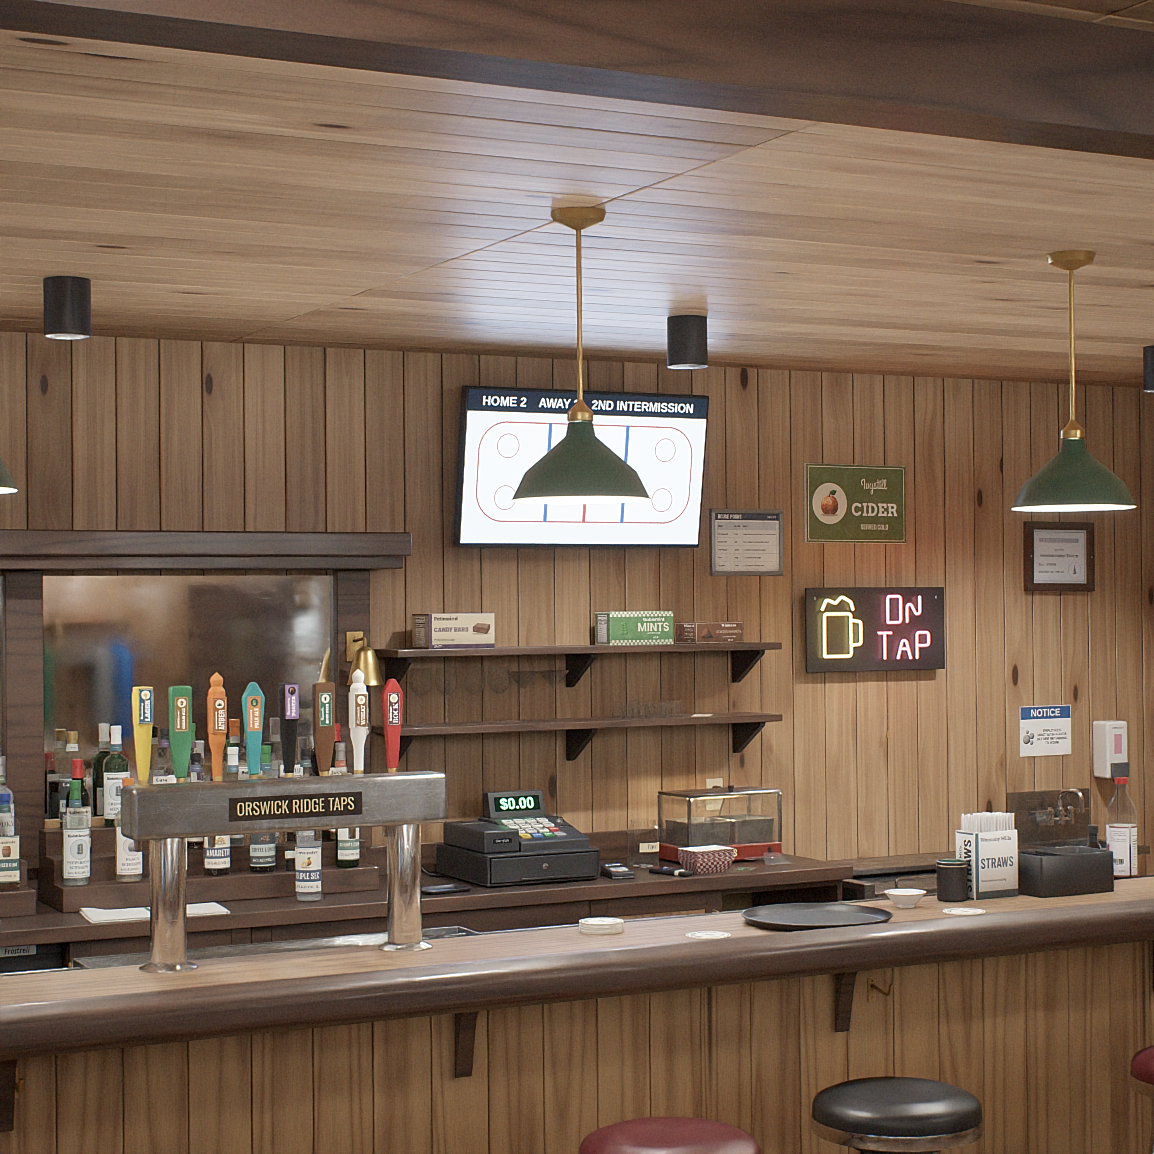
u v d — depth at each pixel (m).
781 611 7.957
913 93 3.054
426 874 7.207
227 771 6.768
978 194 4.556
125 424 6.833
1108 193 4.558
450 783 7.333
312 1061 4.468
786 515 7.974
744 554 7.870
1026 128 3.204
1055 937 4.898
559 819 7.180
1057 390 8.575
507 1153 4.661
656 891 6.970
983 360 7.709
